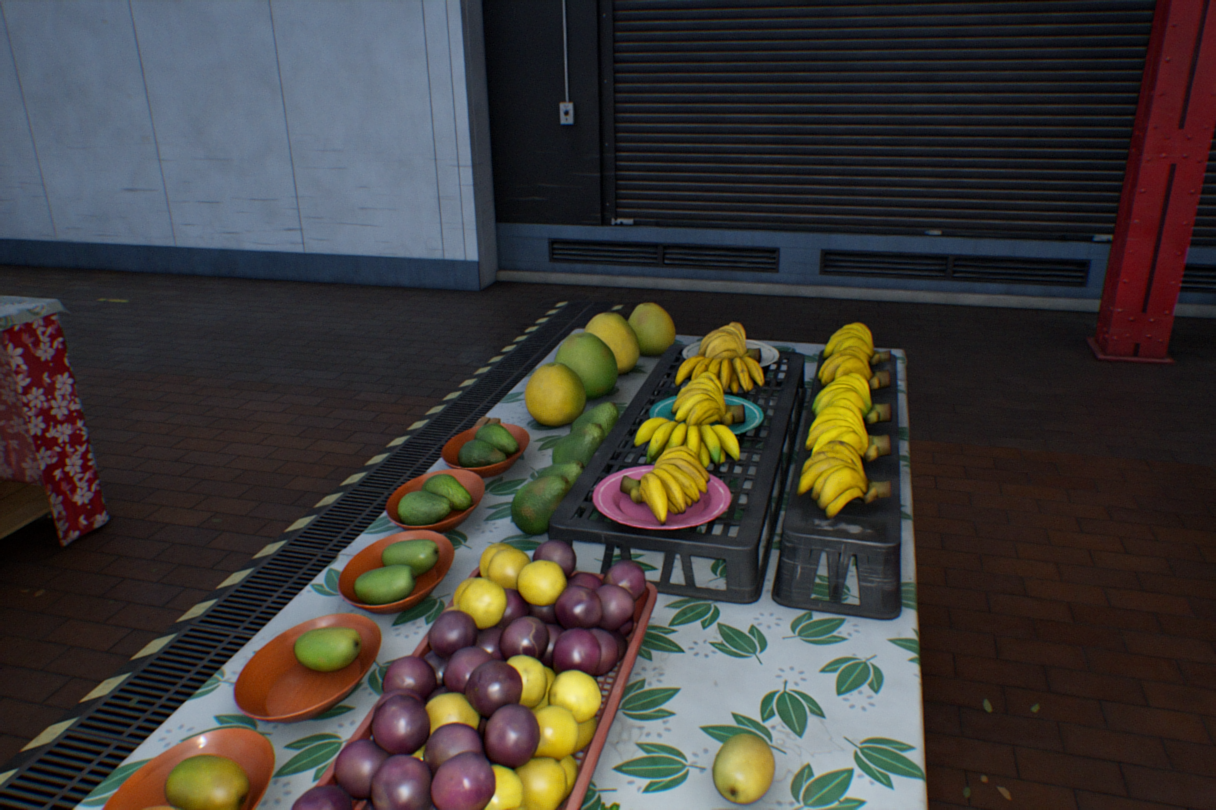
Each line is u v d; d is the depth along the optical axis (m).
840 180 6.309
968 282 6.251
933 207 6.219
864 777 1.121
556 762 1.021
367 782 1.000
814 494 1.440
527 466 1.946
